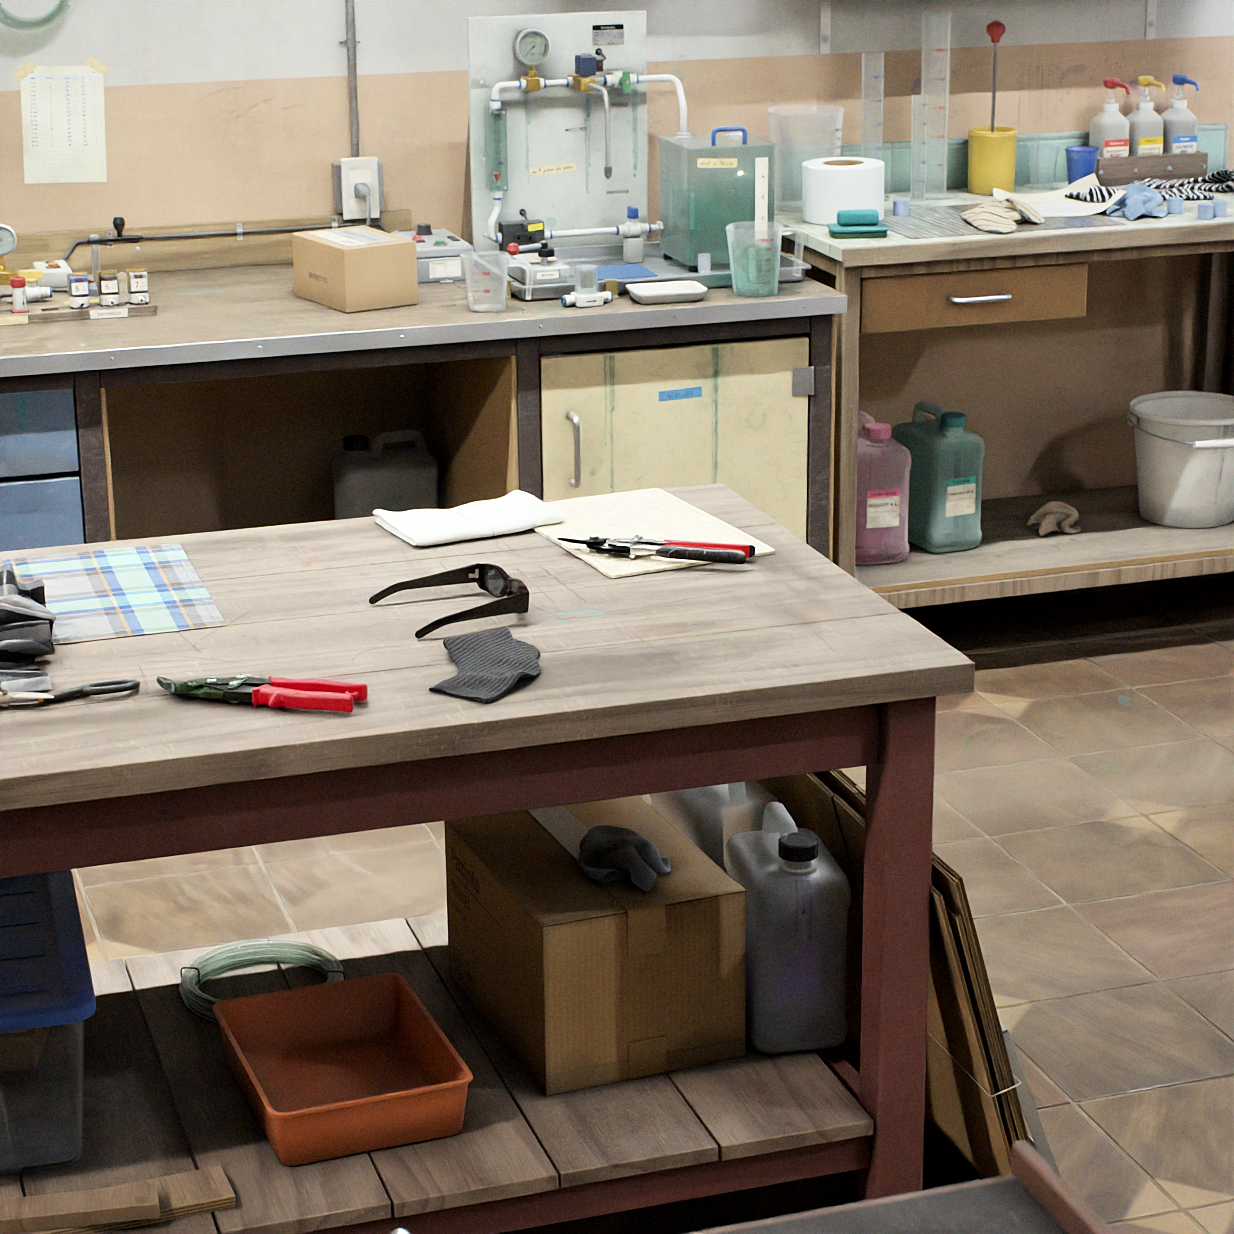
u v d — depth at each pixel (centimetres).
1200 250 504.0
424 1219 296.0
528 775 284.2
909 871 300.5
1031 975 391.3
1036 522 538.1
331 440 518.3
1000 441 564.3
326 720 276.0
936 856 308.8
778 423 475.0
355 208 502.0
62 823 269.4
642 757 287.8
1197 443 527.8
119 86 486.3
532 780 284.5
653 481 470.7
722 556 324.3
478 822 338.8
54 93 482.9
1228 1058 365.9
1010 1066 312.8
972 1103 320.1
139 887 424.7
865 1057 310.8
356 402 517.6
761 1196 332.1
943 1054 324.7
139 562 330.1
